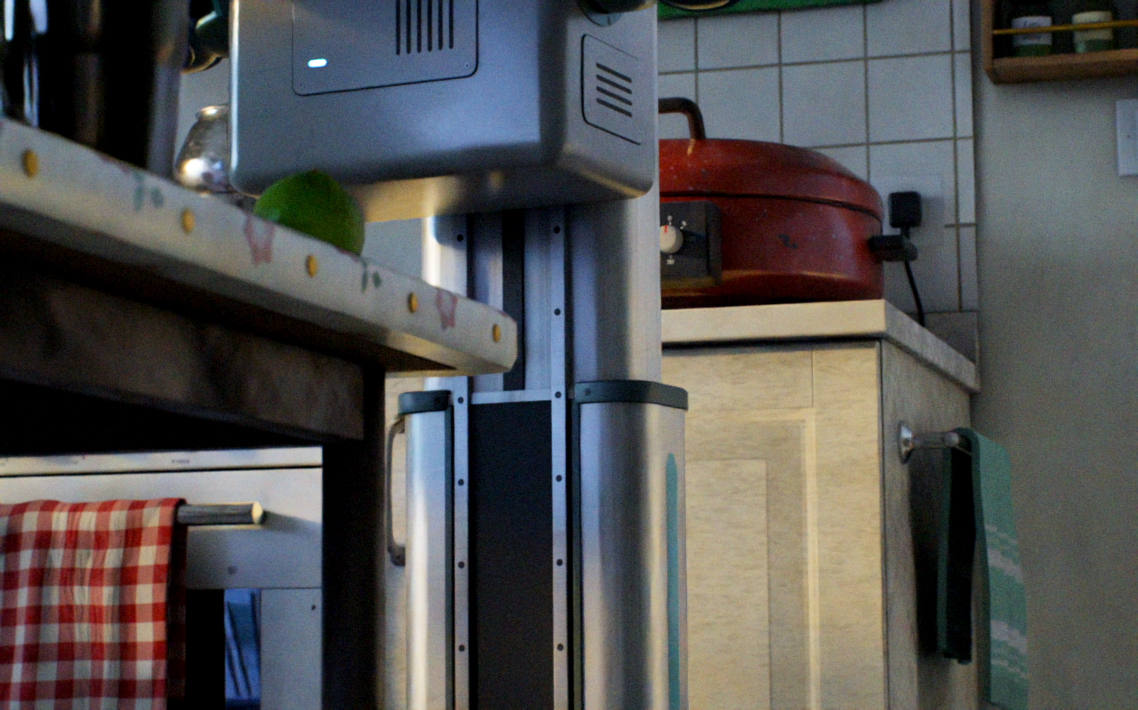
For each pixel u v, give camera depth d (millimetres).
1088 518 2946
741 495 2472
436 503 1954
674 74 3134
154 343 1090
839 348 2459
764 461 2469
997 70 2950
